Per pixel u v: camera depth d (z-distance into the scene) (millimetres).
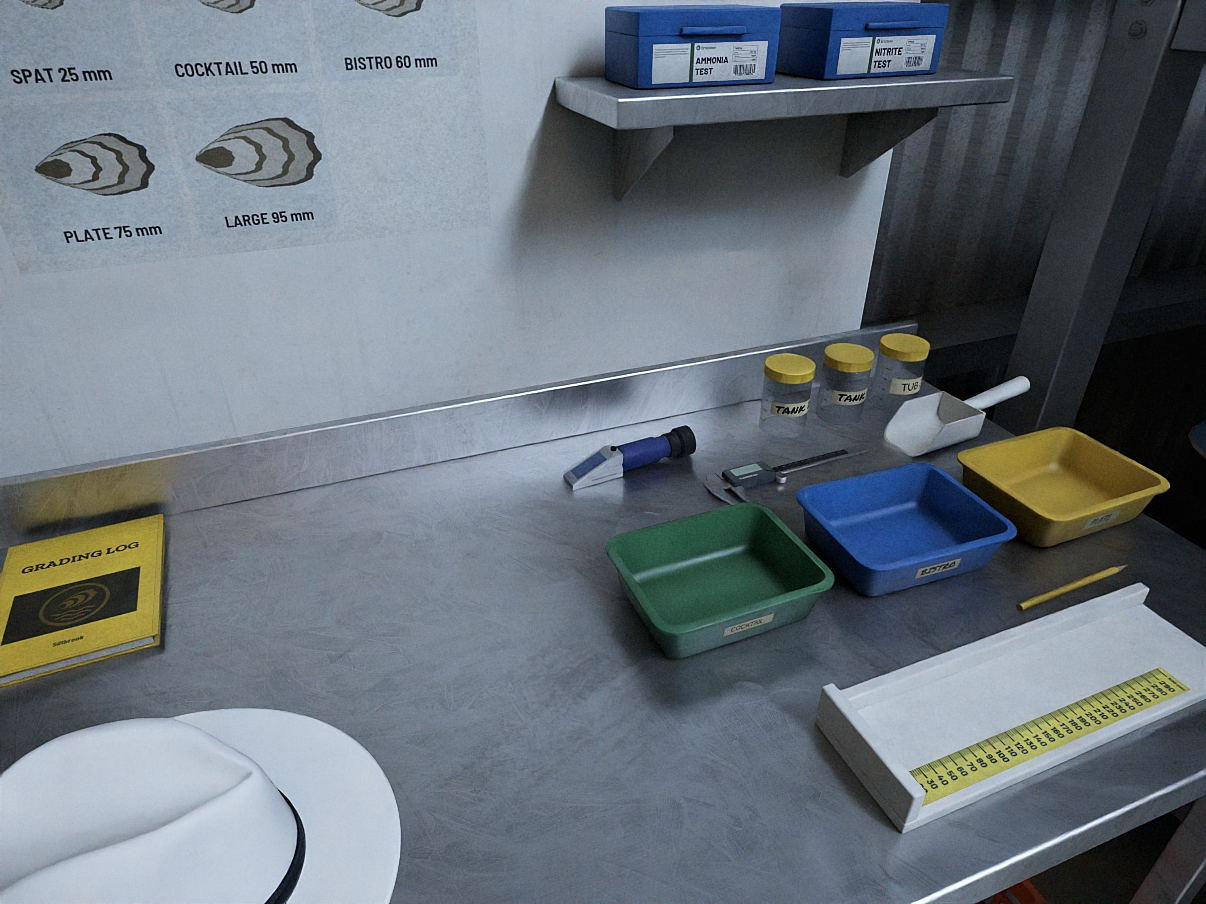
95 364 910
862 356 1064
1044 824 586
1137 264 1734
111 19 763
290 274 940
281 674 713
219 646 743
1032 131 1447
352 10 832
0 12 732
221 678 709
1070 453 981
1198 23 958
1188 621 768
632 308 1134
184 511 925
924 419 1095
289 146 873
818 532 844
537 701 686
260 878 512
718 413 1131
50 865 445
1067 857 596
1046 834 580
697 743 649
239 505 939
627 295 1121
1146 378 1956
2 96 762
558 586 814
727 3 971
